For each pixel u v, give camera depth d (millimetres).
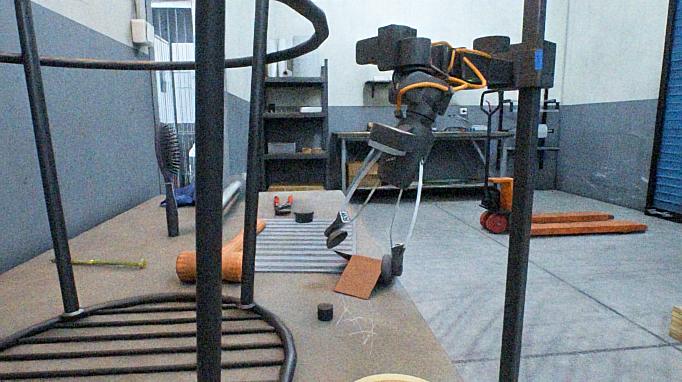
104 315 487
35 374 362
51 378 363
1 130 661
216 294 245
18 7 423
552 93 5405
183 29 3415
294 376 366
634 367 1511
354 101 5175
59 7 833
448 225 3697
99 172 992
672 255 2781
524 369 1516
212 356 254
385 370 374
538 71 821
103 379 362
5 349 410
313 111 4639
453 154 5419
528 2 839
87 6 947
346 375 367
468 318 1926
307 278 601
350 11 4982
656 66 3947
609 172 4614
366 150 5299
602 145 4712
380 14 5021
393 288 561
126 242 796
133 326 459
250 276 471
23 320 473
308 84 5026
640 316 1912
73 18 886
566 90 5329
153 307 496
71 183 867
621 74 4394
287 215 1023
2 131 663
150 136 1343
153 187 1359
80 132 908
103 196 1009
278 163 5219
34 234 740
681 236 3242
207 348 251
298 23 4948
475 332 1795
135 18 1234
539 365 1539
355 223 919
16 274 624
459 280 2396
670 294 2149
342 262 660
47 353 394
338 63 5075
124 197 1131
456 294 2200
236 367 380
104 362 388
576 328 1813
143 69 505
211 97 213
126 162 1150
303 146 5212
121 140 1121
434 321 1901
